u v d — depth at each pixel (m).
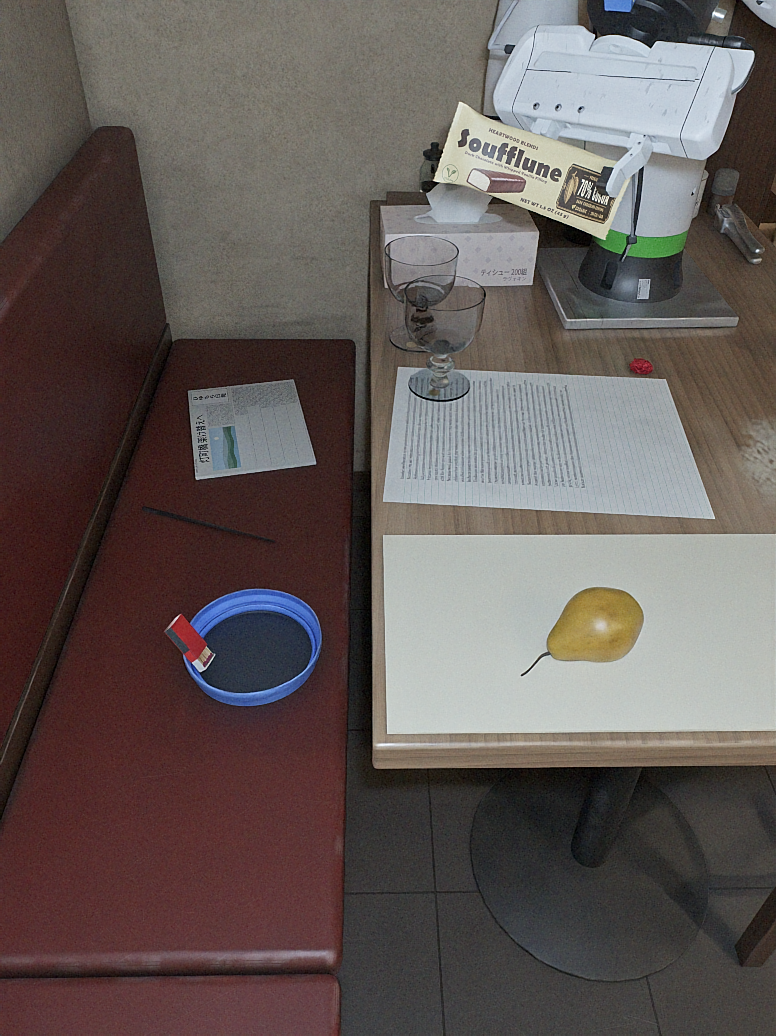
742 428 1.002
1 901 0.848
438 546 0.831
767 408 1.036
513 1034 1.144
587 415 1.018
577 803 1.393
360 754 1.478
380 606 0.772
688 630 0.750
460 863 1.328
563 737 0.666
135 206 1.477
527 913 1.260
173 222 1.601
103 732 1.003
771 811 1.405
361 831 1.367
